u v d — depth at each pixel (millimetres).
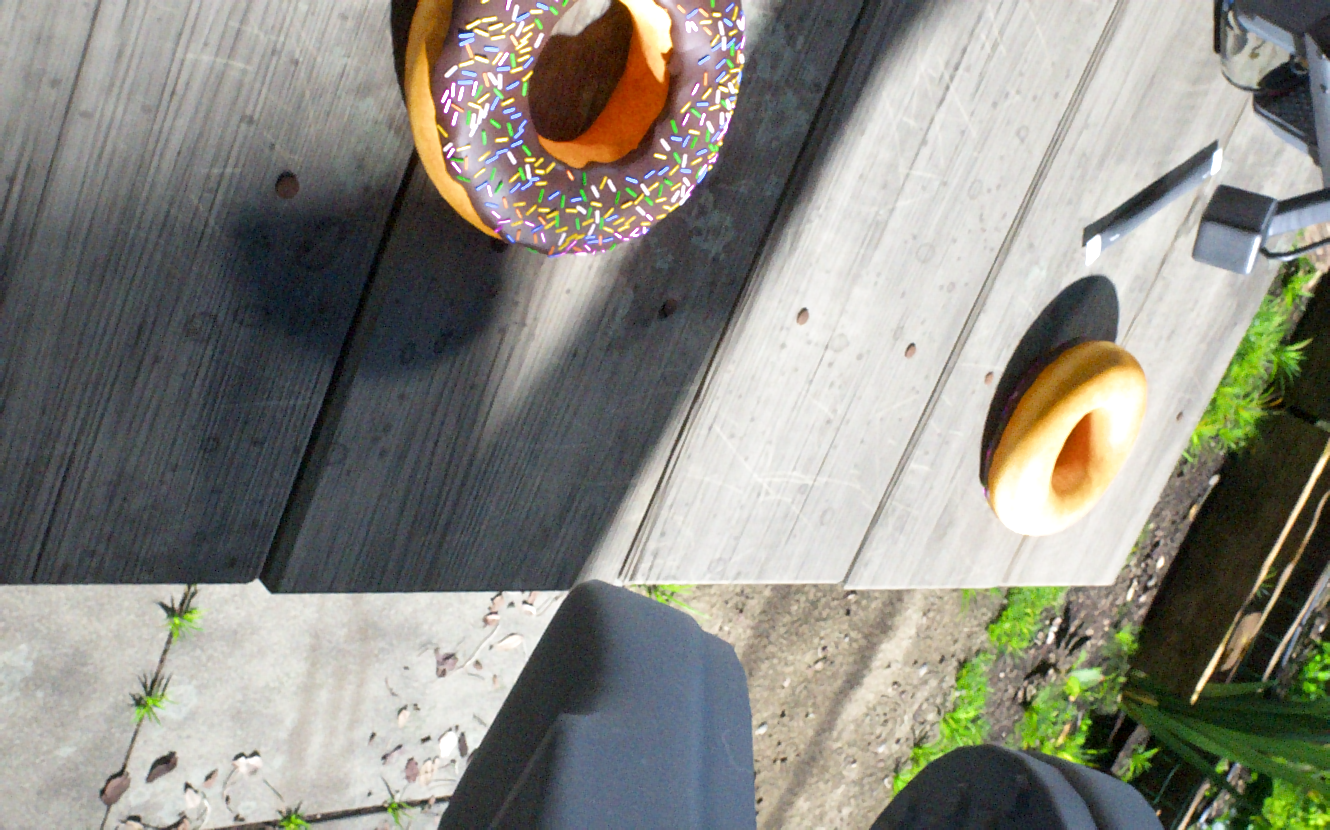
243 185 328
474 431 416
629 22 385
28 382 314
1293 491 3081
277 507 379
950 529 656
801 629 2185
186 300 332
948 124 508
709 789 74
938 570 667
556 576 473
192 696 1404
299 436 373
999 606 2666
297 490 386
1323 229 2728
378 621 1535
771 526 550
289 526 388
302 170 337
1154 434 772
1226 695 3186
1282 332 2897
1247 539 3143
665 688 78
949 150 516
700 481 505
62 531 337
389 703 1609
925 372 577
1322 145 561
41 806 1339
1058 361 625
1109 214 621
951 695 2701
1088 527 768
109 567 351
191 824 1483
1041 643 2901
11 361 309
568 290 416
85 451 332
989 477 638
